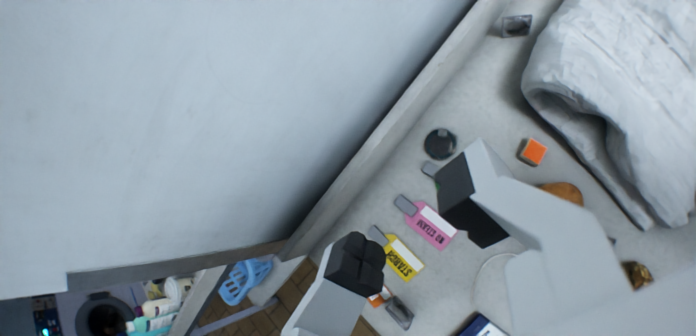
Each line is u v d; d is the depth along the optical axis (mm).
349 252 80
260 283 1403
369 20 237
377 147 354
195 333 991
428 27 315
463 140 365
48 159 104
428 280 373
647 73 199
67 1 68
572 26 238
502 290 317
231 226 322
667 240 192
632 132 188
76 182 130
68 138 110
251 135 242
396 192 410
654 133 203
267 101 227
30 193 101
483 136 351
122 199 172
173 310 720
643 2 165
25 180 95
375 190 427
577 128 258
